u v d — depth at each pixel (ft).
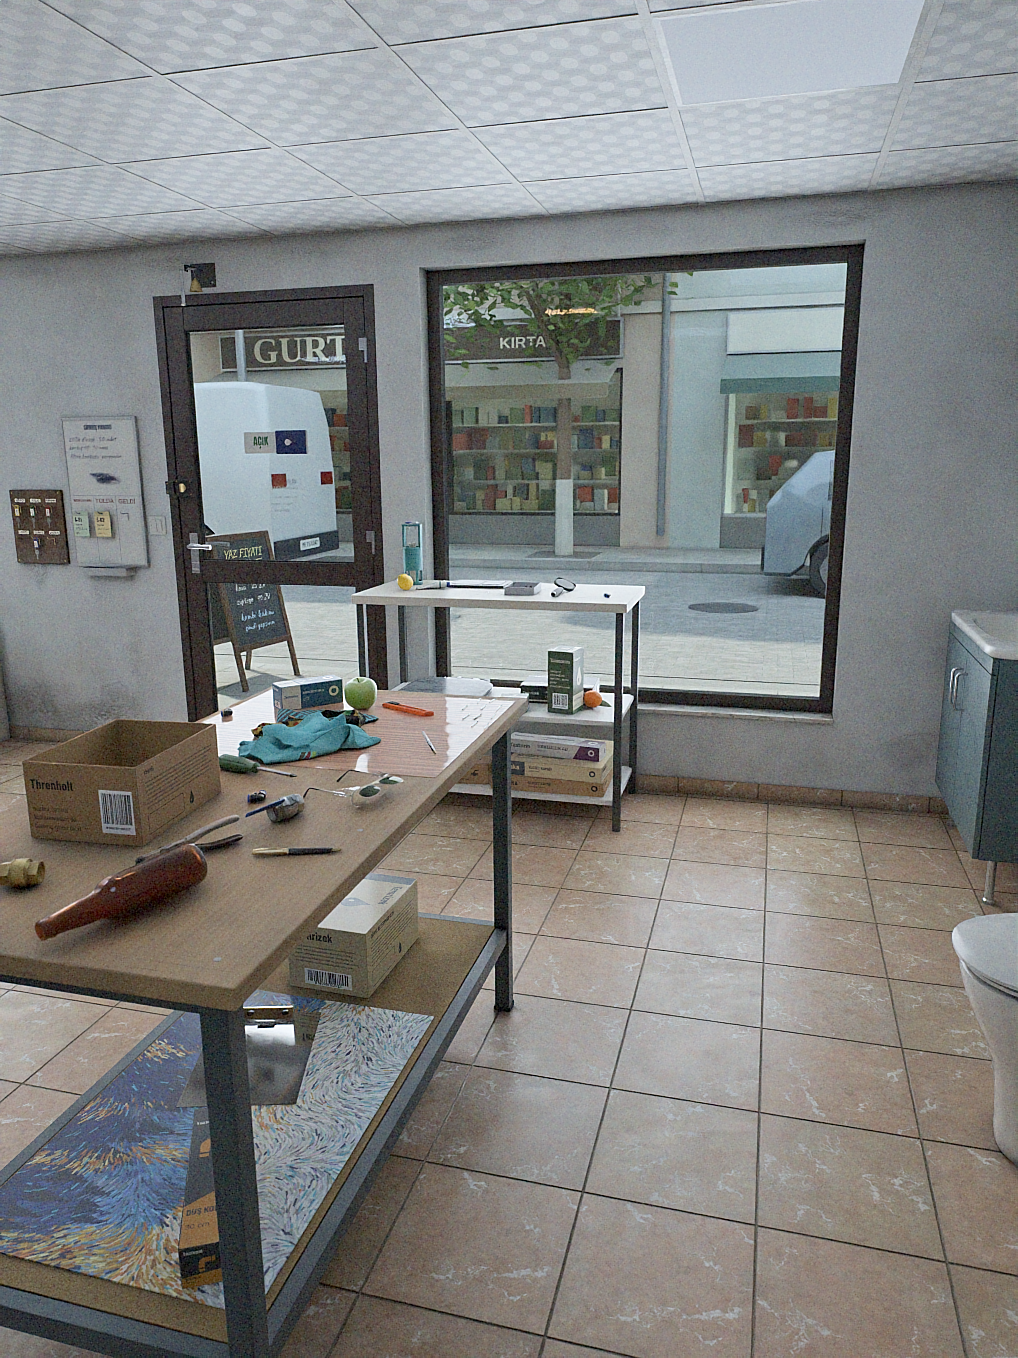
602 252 12.494
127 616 15.605
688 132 9.349
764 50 7.434
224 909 4.309
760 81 8.056
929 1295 5.542
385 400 13.688
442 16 6.827
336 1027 6.803
